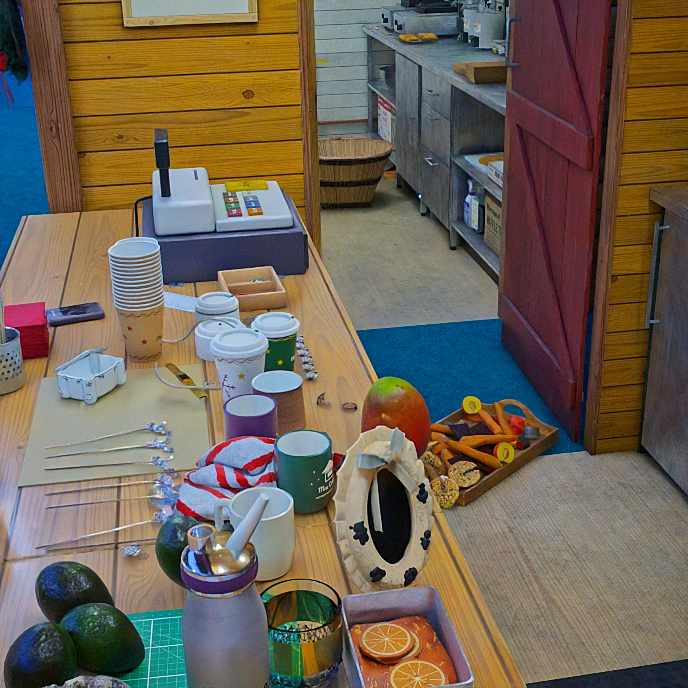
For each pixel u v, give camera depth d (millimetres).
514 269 4069
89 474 1521
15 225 6097
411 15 6499
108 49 2717
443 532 1368
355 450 1182
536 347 3793
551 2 3367
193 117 2821
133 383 1806
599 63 3046
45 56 2669
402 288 4977
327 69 7329
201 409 1708
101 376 1738
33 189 6859
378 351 4294
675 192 3071
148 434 1632
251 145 2877
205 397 1746
